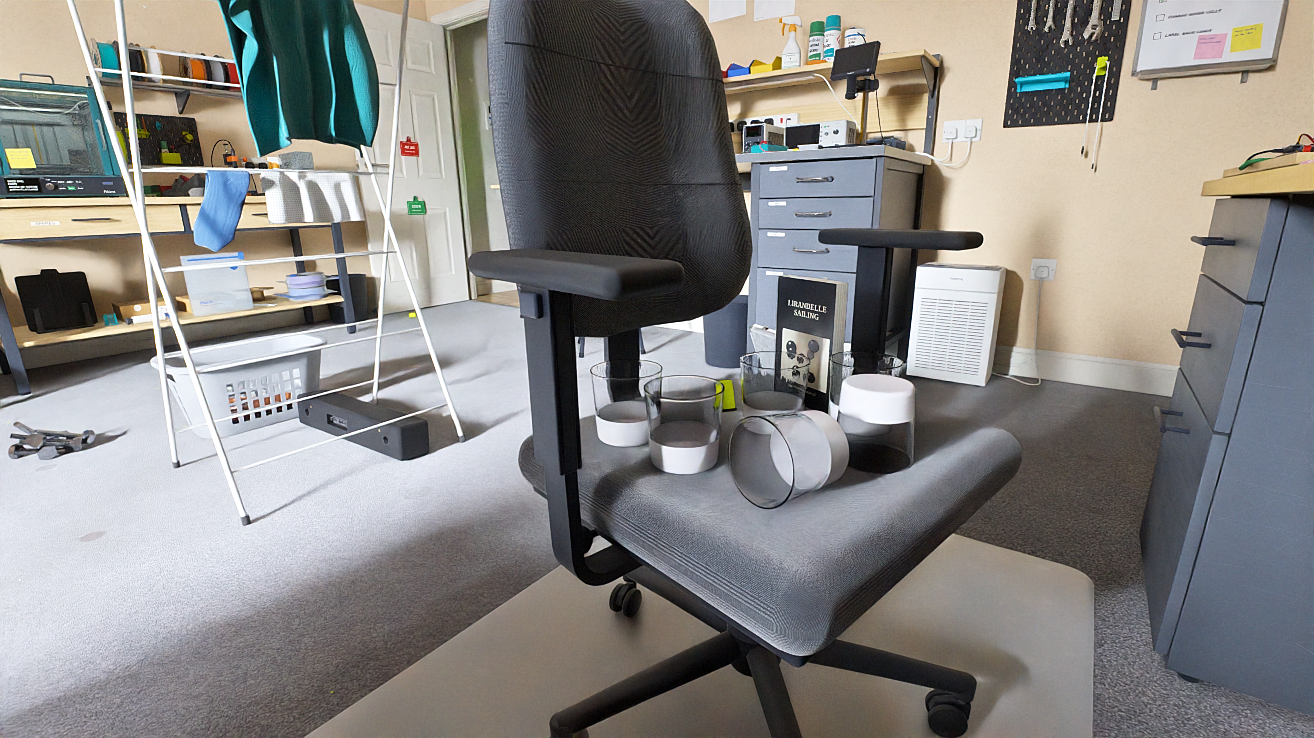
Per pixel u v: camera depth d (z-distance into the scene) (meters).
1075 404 2.076
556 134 0.720
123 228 2.548
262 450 1.778
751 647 0.785
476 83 4.577
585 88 0.755
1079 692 0.852
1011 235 2.345
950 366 2.318
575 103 0.744
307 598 1.093
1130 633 0.967
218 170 1.381
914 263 2.509
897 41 2.429
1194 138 1.952
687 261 0.873
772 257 2.254
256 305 3.179
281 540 1.288
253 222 2.961
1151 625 0.917
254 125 1.287
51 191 2.389
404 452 1.666
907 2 2.373
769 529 0.509
